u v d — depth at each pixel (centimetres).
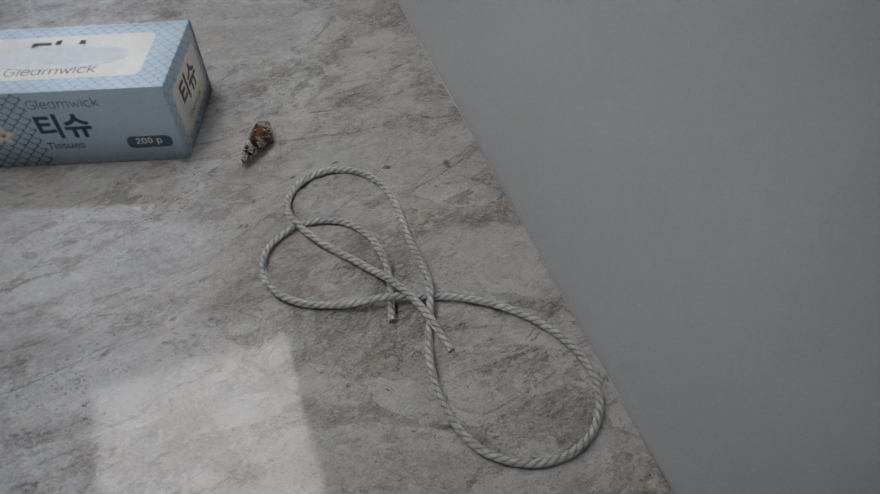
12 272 68.6
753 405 38.6
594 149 49.2
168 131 75.4
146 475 54.7
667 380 47.9
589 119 48.7
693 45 35.1
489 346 60.7
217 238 70.2
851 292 29.3
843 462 32.6
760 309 35.6
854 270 28.8
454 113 80.8
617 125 45.0
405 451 55.0
